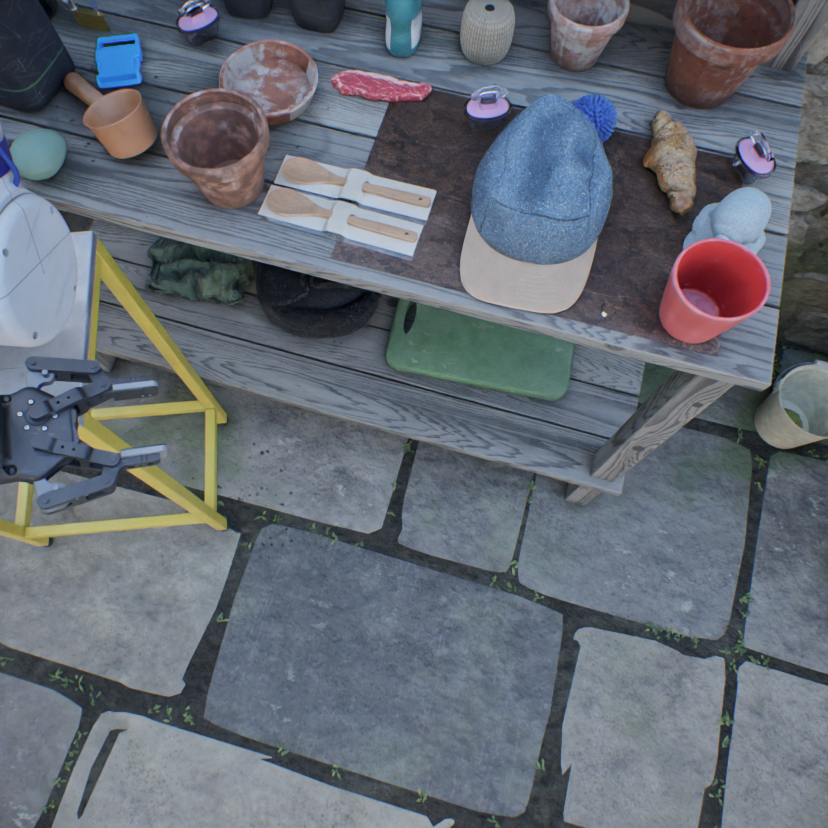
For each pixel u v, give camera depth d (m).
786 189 0.941
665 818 1.419
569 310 0.873
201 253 1.558
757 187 0.942
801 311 1.656
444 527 1.624
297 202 0.923
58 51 0.956
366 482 1.660
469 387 1.492
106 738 1.463
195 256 1.576
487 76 1.007
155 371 1.756
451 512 1.636
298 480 1.660
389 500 1.646
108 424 1.706
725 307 0.853
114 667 1.512
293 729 1.471
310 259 0.898
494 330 1.509
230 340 1.526
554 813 1.421
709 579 1.586
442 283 0.885
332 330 1.482
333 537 1.614
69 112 0.979
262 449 1.686
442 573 1.587
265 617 1.550
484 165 0.864
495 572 1.589
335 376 1.498
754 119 0.983
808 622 1.554
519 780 1.441
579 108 0.916
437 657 1.523
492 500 1.647
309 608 1.557
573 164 0.826
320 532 1.618
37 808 1.416
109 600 1.561
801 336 1.732
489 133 0.969
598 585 1.580
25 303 0.684
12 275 0.659
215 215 0.920
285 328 1.499
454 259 0.898
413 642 1.533
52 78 0.961
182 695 1.493
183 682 1.502
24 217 0.671
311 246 0.905
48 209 0.712
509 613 1.556
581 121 0.846
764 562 1.601
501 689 1.501
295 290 1.436
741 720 1.484
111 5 1.051
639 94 0.998
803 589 1.580
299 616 1.551
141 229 0.933
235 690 1.497
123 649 1.524
